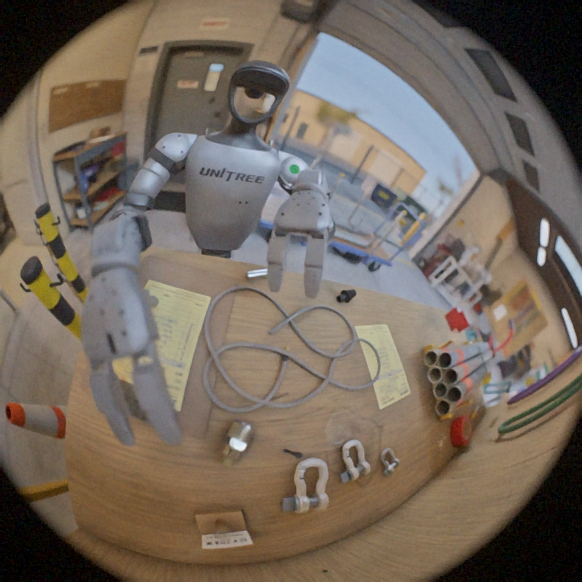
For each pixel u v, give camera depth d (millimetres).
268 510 154
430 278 3300
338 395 320
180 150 266
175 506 118
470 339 903
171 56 663
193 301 334
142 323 129
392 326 500
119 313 120
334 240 1933
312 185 270
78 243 1112
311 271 256
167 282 339
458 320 626
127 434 105
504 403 316
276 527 133
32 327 542
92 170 935
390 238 3810
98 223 1336
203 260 408
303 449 239
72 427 114
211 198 351
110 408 103
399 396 355
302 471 201
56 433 165
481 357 407
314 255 248
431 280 3459
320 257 246
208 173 307
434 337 563
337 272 2102
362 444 264
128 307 126
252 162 320
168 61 712
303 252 2102
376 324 479
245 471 193
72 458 79
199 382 256
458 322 623
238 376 287
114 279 128
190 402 232
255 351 325
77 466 76
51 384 480
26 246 715
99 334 111
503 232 2458
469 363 346
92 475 83
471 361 362
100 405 100
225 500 152
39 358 495
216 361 275
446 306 3034
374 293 564
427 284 3172
